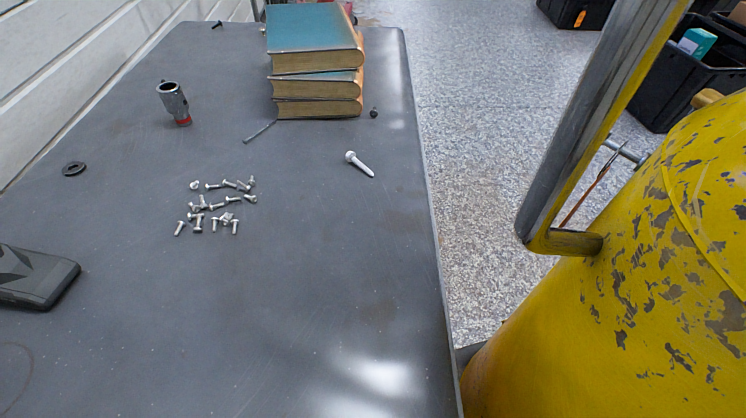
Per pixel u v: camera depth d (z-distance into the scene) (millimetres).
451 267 984
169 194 428
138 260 363
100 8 787
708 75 1233
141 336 309
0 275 300
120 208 410
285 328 320
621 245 238
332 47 478
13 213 400
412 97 616
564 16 2162
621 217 250
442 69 1798
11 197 418
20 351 297
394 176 463
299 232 395
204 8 1346
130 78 618
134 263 360
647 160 259
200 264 362
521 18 2349
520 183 1229
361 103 534
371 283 354
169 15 1085
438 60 1868
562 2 2156
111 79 824
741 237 162
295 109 532
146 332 312
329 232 396
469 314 890
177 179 446
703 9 2110
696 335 179
